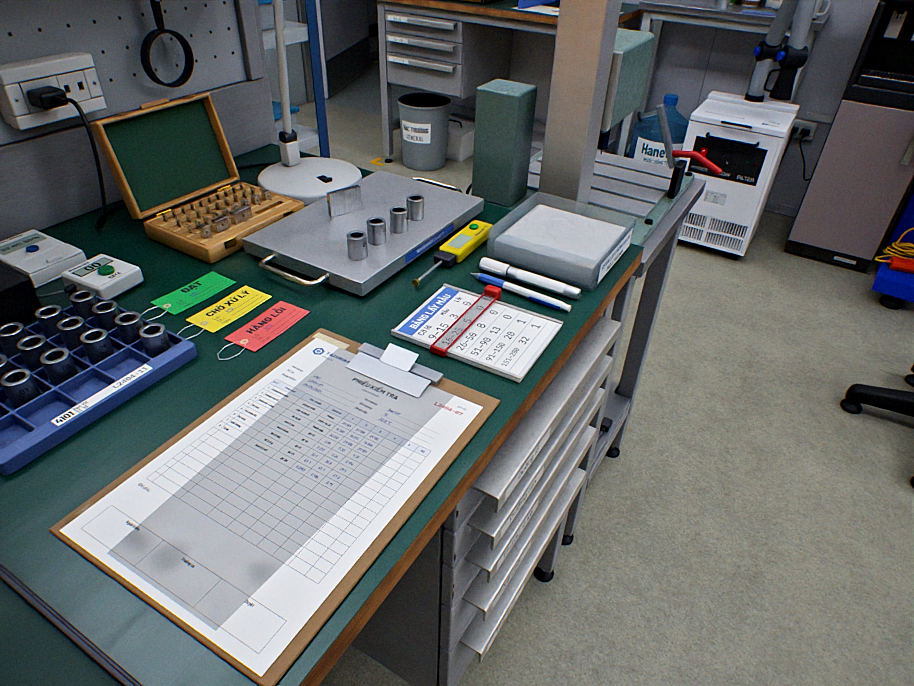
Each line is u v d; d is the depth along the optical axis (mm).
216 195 912
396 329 696
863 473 1622
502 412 600
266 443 552
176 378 624
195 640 411
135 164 846
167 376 626
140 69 920
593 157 984
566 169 968
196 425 568
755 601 1317
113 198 943
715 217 2471
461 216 899
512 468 646
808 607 1310
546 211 906
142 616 423
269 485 515
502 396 619
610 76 924
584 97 897
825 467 1635
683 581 1350
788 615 1293
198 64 999
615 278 815
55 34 807
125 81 907
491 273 814
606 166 1193
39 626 409
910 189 2623
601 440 1381
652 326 1388
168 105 859
